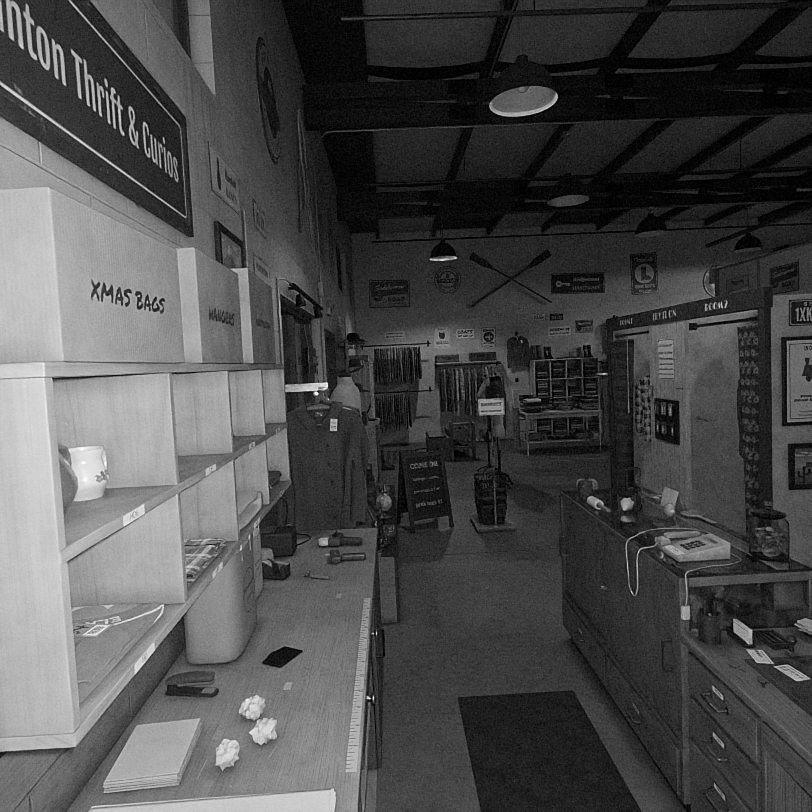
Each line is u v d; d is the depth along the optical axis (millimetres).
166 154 1890
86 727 741
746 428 4035
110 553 1093
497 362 12780
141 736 1375
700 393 5162
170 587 1100
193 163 2208
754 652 1941
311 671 1687
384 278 12713
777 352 3809
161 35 1939
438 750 2657
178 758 1290
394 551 3971
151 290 995
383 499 4823
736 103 5722
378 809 2321
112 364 857
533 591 4415
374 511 5085
